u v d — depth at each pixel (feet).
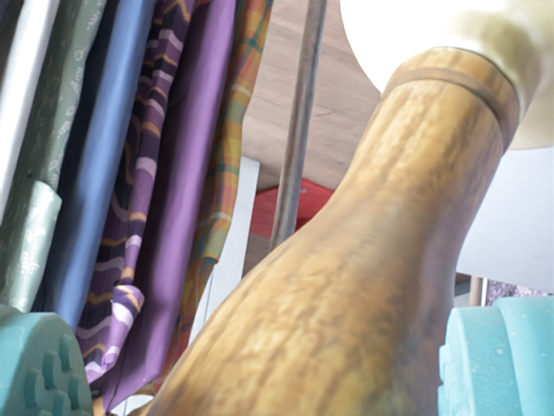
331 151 10.659
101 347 4.451
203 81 4.908
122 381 4.639
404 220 0.366
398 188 0.380
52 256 4.625
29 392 0.255
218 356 0.311
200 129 4.783
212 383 0.303
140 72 4.986
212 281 10.575
